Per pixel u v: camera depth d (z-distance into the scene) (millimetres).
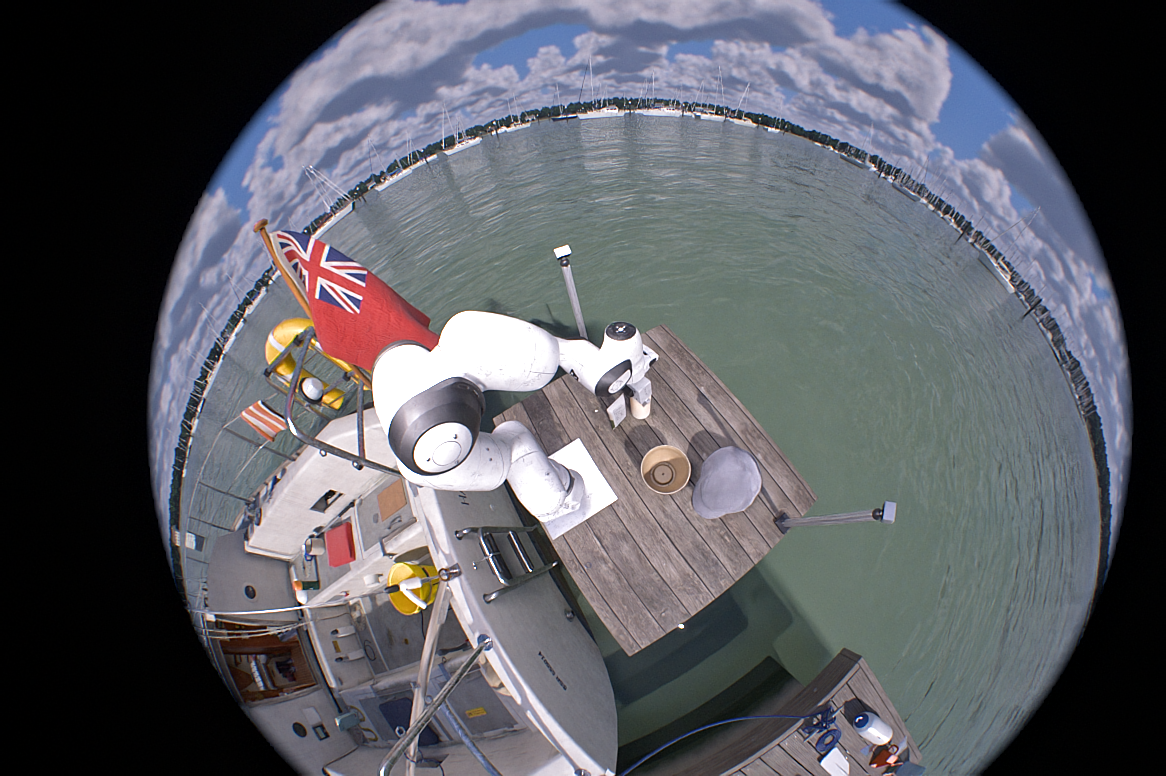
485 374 268
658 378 1042
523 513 1517
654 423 958
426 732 395
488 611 634
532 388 359
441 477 284
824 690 677
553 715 465
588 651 982
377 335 514
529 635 723
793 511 809
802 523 672
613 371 531
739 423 957
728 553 758
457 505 872
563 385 1029
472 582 666
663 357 1088
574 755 380
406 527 884
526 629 736
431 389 199
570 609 1182
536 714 451
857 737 435
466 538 798
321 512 761
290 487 535
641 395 717
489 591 715
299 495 596
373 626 855
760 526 792
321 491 709
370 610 903
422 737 369
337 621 709
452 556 669
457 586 626
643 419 964
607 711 670
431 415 190
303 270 233
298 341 396
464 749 390
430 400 193
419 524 904
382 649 792
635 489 855
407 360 213
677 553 763
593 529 796
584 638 1057
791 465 883
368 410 810
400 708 426
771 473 872
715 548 767
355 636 770
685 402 995
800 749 491
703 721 1014
